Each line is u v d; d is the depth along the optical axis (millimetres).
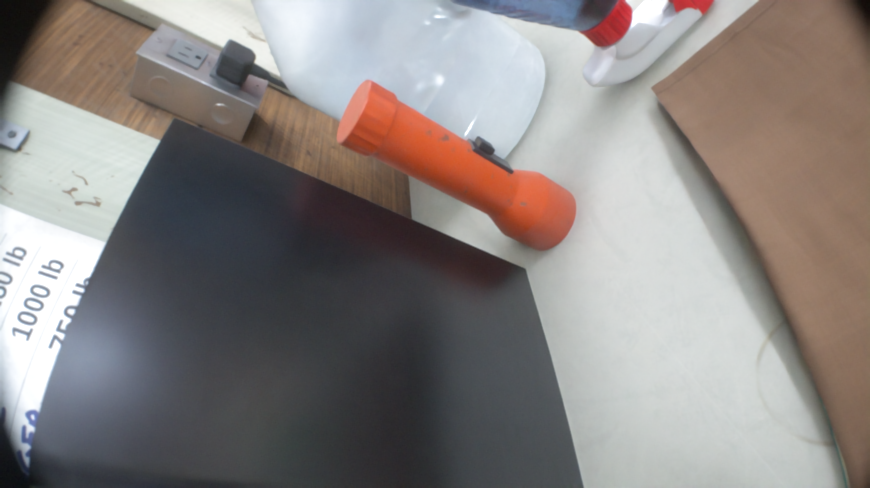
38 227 219
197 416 123
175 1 420
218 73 352
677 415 190
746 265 186
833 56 166
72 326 112
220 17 456
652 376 206
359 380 167
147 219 147
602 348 235
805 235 158
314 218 202
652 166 246
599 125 292
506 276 283
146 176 156
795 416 151
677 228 221
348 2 651
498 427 201
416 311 209
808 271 153
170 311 135
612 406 219
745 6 221
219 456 121
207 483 115
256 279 163
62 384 103
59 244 224
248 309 154
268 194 192
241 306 153
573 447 227
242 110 369
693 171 223
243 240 169
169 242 148
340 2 752
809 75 174
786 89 182
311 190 211
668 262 219
